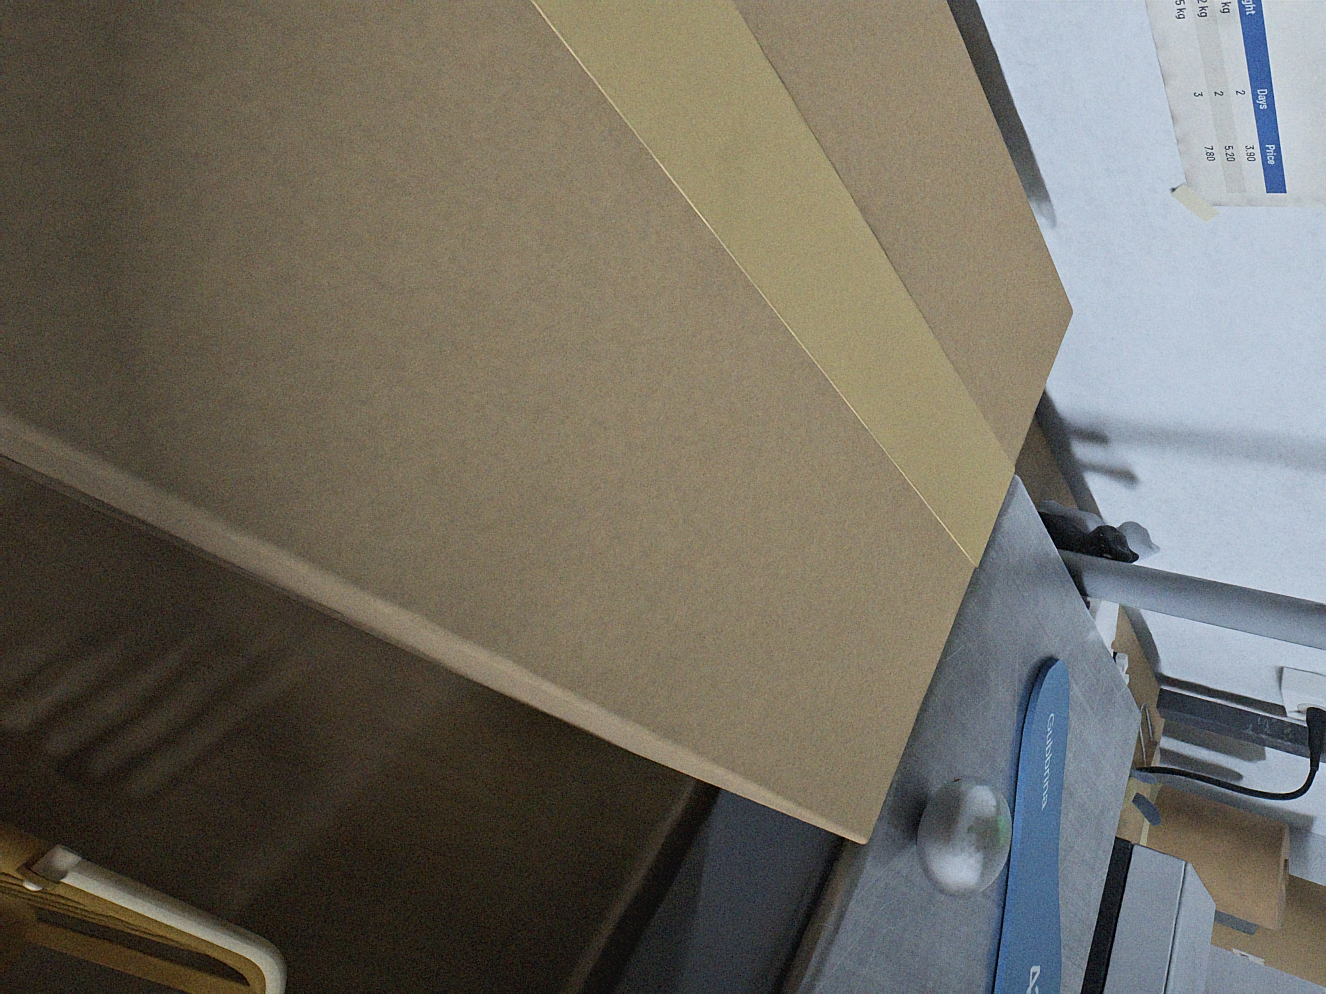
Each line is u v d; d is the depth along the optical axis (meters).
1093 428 0.724
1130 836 0.959
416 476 0.148
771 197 0.230
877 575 0.279
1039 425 0.711
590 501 0.180
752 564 0.225
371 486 0.142
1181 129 0.470
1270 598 0.530
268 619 0.227
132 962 0.175
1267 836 1.020
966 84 0.333
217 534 0.127
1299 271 0.518
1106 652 0.581
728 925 0.319
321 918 0.239
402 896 0.258
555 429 0.172
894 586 0.288
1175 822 1.048
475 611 0.158
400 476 0.146
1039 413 0.736
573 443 0.176
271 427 0.129
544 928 0.301
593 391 0.180
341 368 0.137
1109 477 0.775
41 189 0.107
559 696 0.175
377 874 0.252
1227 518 0.757
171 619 0.209
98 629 0.198
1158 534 0.822
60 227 0.109
